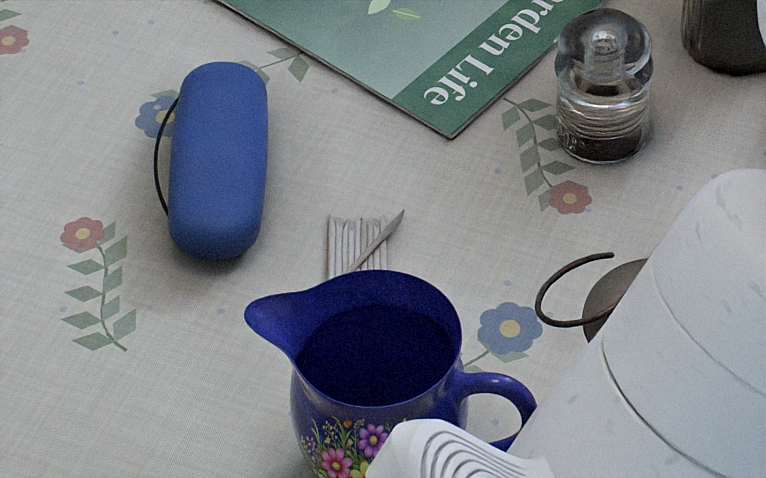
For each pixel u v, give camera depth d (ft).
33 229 4.476
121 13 4.964
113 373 4.213
